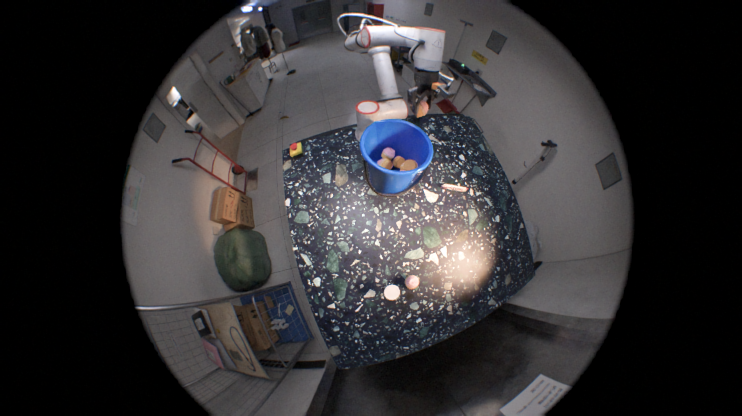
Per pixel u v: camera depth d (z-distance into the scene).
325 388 0.664
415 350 0.614
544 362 0.238
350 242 0.722
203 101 0.868
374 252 0.716
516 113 1.038
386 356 0.604
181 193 0.672
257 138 1.811
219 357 0.381
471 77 1.249
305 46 2.867
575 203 0.669
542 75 0.394
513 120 1.133
